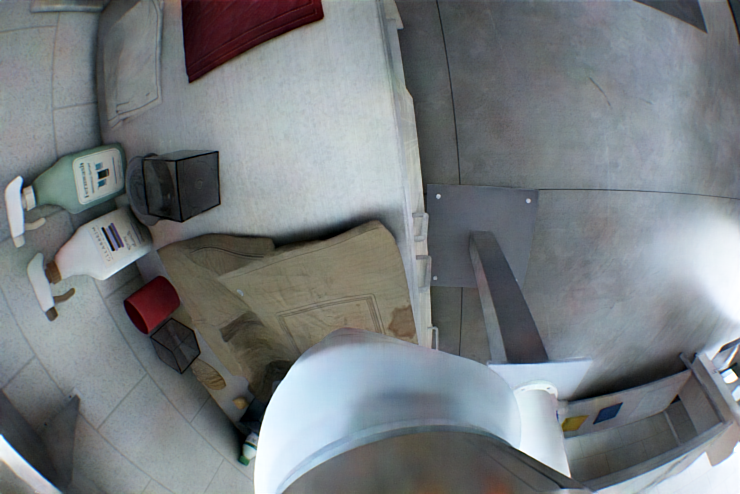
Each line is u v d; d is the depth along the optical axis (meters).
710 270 0.905
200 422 0.556
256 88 0.263
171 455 0.424
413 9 0.837
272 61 0.247
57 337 0.237
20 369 0.136
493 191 1.095
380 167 0.279
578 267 1.154
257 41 0.234
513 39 0.811
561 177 1.009
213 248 0.326
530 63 0.840
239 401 0.542
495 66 0.883
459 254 1.246
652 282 1.071
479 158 1.062
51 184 0.195
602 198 0.992
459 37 0.859
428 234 1.236
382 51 0.227
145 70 0.262
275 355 0.438
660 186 0.870
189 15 0.218
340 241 0.270
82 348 0.290
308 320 0.321
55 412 0.180
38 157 0.196
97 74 0.276
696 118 0.639
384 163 0.277
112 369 0.349
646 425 1.227
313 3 0.208
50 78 0.169
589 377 1.431
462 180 1.116
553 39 0.762
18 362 0.135
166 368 0.497
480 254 0.959
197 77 0.260
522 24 0.769
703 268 0.922
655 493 0.669
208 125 0.292
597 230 1.057
